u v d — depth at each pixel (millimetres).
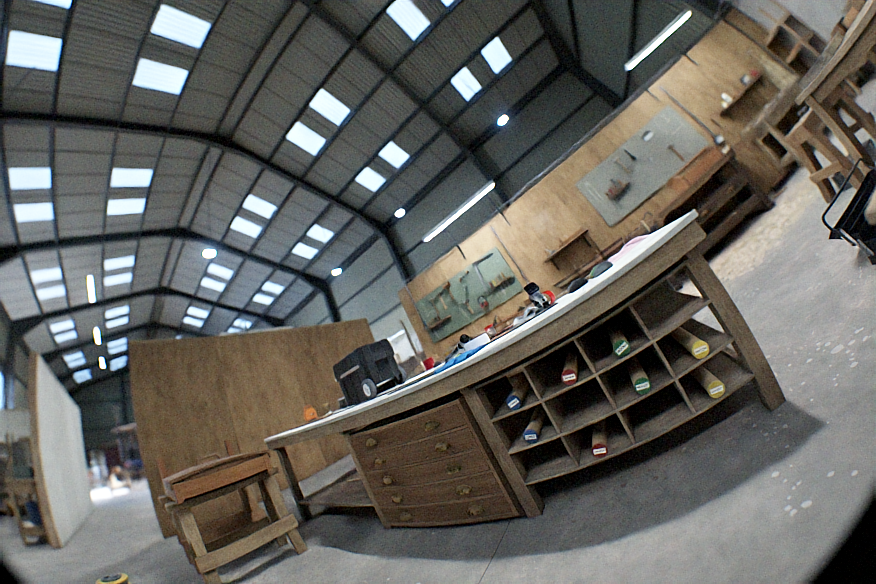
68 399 2699
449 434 1082
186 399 2571
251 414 3078
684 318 704
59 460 1501
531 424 973
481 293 4482
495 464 958
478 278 4562
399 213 10227
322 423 1520
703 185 2810
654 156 3251
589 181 3775
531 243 4169
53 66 3303
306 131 10167
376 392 1811
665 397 815
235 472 1216
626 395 808
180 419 2362
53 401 1902
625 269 813
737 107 2544
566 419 942
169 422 2241
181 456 2089
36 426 1183
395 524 1114
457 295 4727
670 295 1017
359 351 1956
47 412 1588
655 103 3309
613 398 818
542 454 1027
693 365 651
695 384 734
